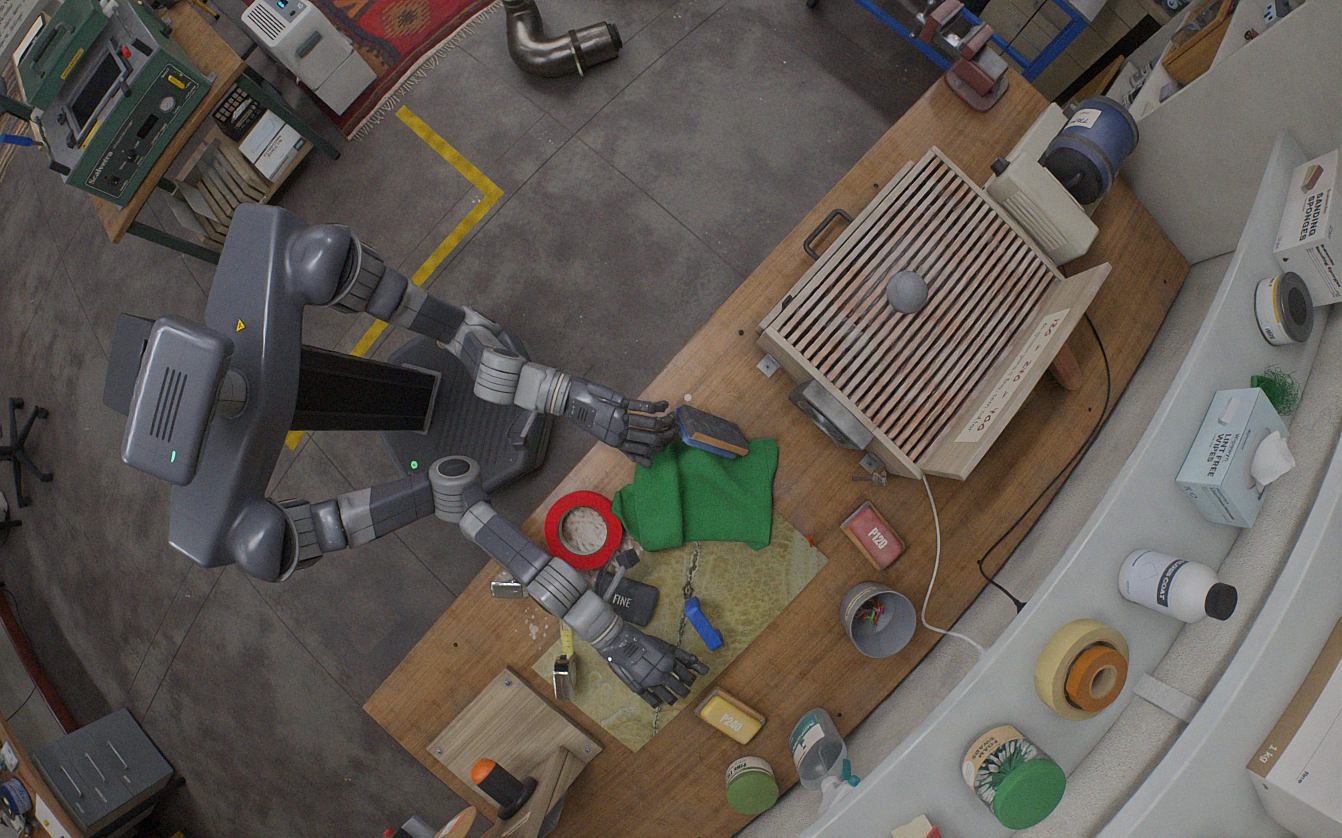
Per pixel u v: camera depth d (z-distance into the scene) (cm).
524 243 187.5
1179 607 41.5
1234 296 52.9
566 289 186.9
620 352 186.2
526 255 187.3
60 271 188.5
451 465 96.7
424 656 94.0
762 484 93.8
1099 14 132.8
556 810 78.5
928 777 51.1
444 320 99.4
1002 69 90.1
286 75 190.1
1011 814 41.6
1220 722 22.8
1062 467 95.0
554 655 93.7
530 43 176.2
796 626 94.2
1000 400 73.5
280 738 181.1
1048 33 156.0
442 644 94.1
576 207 187.9
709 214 187.7
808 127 188.8
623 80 189.6
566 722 91.9
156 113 106.7
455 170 188.5
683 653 82.8
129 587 183.1
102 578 183.2
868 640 91.8
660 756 93.4
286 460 185.1
